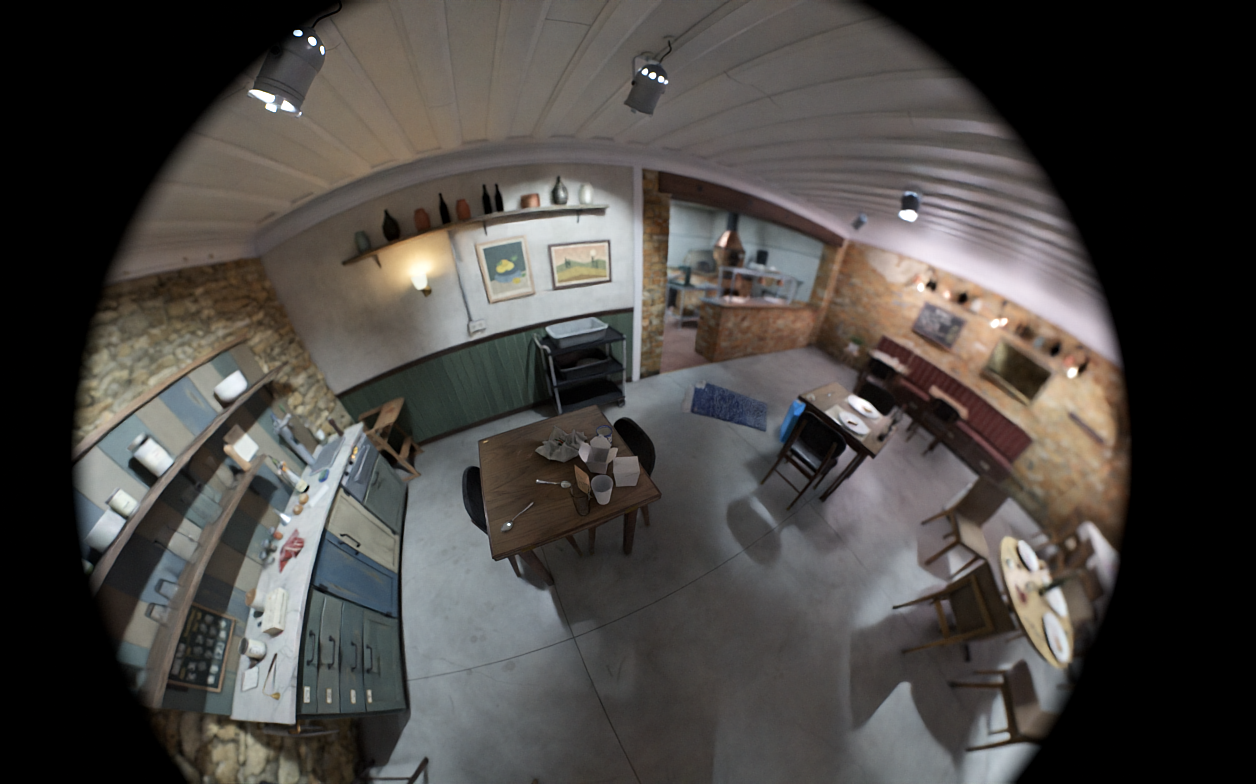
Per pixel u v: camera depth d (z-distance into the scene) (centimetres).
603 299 242.8
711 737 84.2
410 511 201.2
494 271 182.9
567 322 236.2
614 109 73.0
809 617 122.1
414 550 173.7
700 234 549.0
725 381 329.1
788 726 78.4
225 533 49.9
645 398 303.5
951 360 190.4
